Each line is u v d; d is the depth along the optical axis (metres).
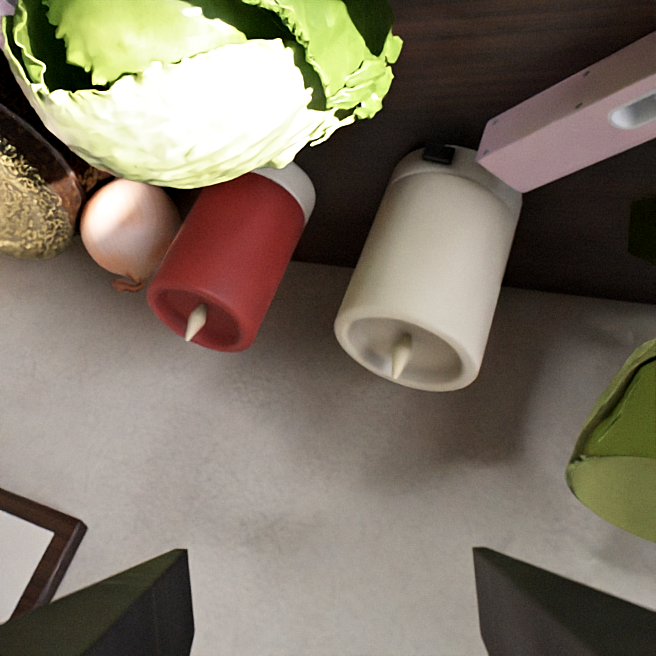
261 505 0.513
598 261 0.478
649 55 0.352
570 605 0.074
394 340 0.434
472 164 0.451
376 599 0.448
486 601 0.090
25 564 0.536
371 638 0.435
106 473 0.578
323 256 0.600
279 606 0.466
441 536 0.457
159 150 0.317
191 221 0.518
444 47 0.417
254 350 0.602
